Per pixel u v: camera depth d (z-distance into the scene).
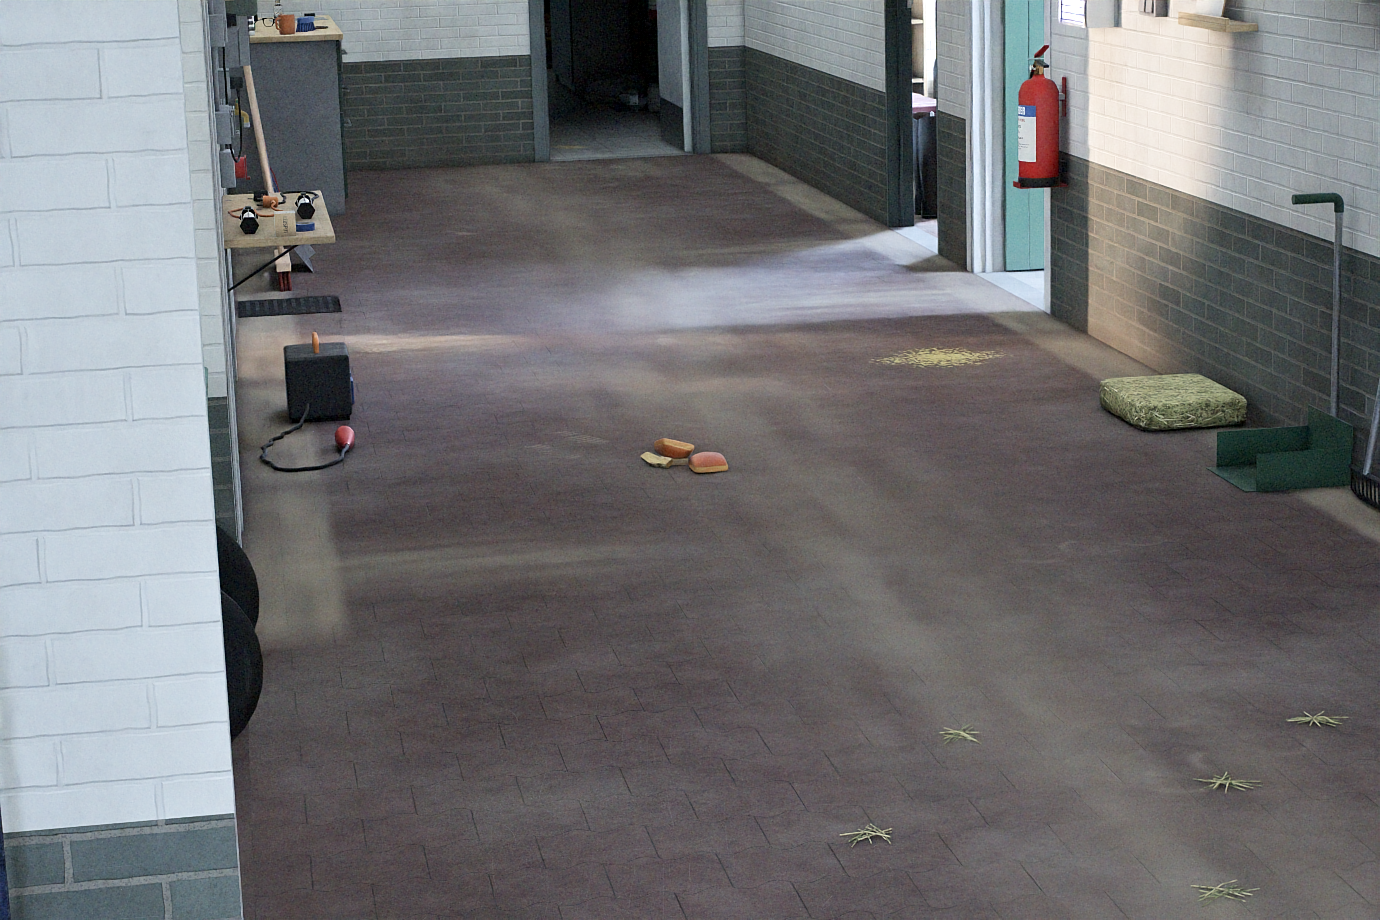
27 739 3.105
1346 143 7.221
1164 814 4.817
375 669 5.829
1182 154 8.479
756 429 8.137
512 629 6.100
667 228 12.583
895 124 12.293
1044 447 7.776
